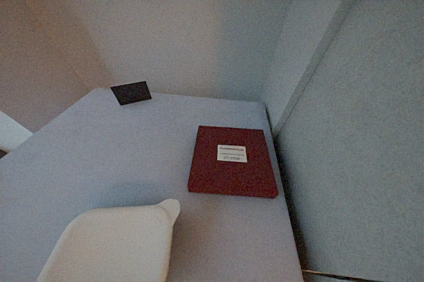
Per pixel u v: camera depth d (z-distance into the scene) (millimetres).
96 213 186
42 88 479
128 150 317
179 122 384
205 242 211
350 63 181
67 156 301
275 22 389
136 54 497
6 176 267
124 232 175
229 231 221
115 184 264
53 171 277
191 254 201
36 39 451
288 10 368
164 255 161
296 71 291
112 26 441
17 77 419
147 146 326
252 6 370
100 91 471
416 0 122
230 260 198
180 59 493
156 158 305
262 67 482
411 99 118
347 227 162
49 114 506
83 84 615
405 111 121
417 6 121
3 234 209
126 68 541
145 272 152
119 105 424
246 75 509
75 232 174
